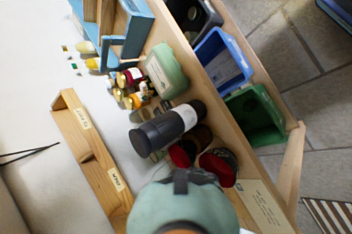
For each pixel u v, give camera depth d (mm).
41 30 640
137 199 145
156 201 127
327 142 814
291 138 729
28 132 492
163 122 292
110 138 635
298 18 705
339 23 563
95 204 521
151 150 272
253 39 875
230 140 384
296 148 632
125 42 427
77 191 507
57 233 444
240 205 454
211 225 104
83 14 596
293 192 459
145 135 262
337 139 778
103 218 520
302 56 749
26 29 607
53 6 715
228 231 109
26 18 623
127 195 457
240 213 470
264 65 887
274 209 366
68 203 482
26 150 427
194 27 998
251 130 989
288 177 504
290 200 430
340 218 910
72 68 604
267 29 809
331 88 719
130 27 386
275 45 811
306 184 984
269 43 827
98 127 624
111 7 489
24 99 518
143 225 113
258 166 366
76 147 542
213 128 411
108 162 462
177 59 407
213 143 435
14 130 474
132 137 283
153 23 419
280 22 759
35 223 427
